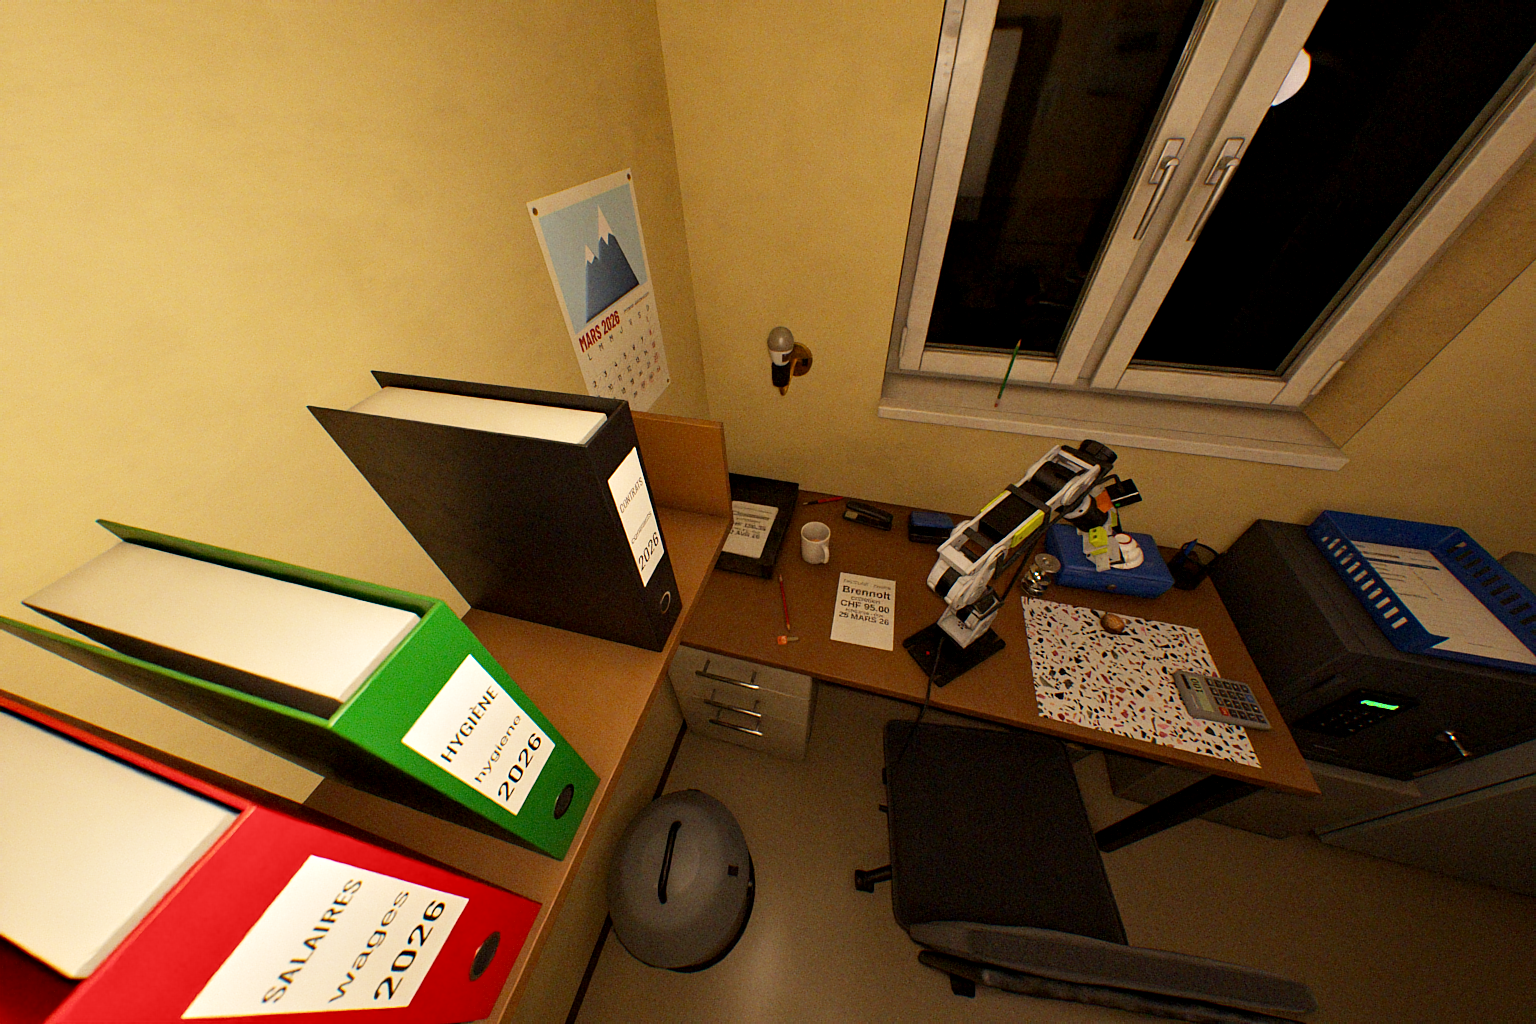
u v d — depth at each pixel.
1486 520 1.031
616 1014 1.192
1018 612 1.154
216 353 0.357
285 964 0.206
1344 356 1.021
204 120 0.332
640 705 0.533
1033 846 1.045
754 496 1.491
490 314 0.592
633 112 0.807
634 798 1.326
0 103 0.258
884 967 1.239
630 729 0.514
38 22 0.265
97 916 0.172
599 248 0.776
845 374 1.201
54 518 0.298
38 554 0.295
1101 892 0.987
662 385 1.075
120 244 0.306
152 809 0.197
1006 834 1.063
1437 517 1.054
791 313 1.130
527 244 0.631
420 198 0.485
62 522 0.301
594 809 0.459
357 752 0.244
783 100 0.863
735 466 1.524
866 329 1.108
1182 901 1.317
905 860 1.036
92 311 0.299
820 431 1.342
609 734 0.510
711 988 1.220
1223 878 1.351
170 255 0.327
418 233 0.489
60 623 0.307
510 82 0.565
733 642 1.117
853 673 1.052
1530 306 0.786
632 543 0.456
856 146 0.880
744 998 1.205
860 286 1.047
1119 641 1.088
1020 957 0.609
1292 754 0.904
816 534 1.302
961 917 0.964
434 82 0.480
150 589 0.285
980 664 1.058
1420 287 0.906
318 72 0.389
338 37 0.398
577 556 0.473
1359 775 1.129
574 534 0.447
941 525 1.277
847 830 1.463
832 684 1.810
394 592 0.262
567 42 0.641
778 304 1.124
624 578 0.479
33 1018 0.157
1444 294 0.864
